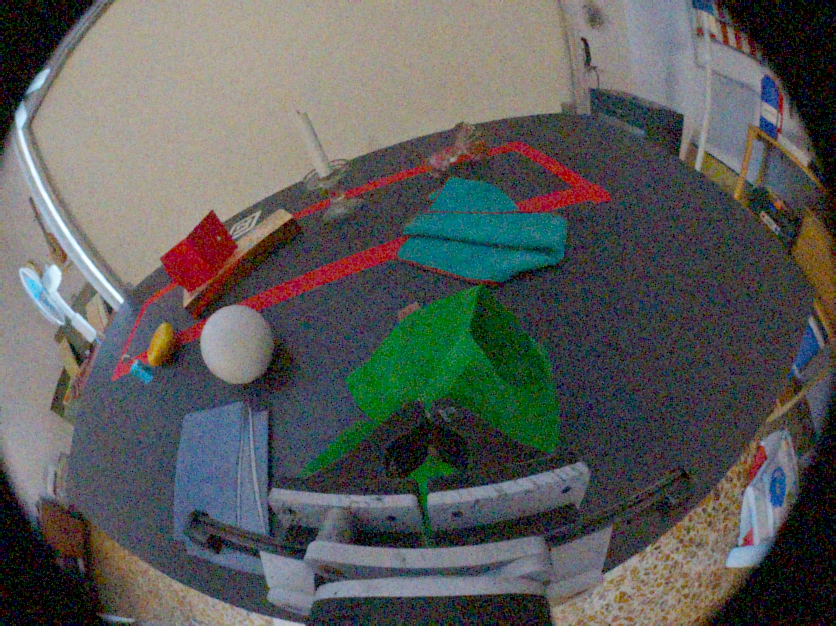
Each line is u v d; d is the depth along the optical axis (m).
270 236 0.407
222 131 0.498
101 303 0.997
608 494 0.120
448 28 0.425
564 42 0.434
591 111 1.042
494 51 0.477
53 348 1.058
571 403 0.171
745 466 0.297
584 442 0.150
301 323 0.298
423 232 0.327
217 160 0.548
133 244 0.604
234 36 0.325
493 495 0.054
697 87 0.460
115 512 0.156
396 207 0.406
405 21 0.402
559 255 0.248
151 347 0.317
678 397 0.136
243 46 0.355
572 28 0.375
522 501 0.054
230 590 0.112
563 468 0.055
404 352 0.204
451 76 0.527
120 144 0.374
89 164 0.344
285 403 0.235
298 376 0.252
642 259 0.226
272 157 0.594
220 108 0.452
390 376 0.212
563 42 0.437
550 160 0.405
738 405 0.099
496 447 0.084
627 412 0.150
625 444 0.136
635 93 0.924
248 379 0.231
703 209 0.239
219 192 0.613
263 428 0.216
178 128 0.439
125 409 0.292
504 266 0.257
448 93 0.562
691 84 0.486
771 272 0.130
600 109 0.963
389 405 0.208
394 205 0.412
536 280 0.250
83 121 0.235
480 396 0.133
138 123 0.367
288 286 0.351
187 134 0.463
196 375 0.293
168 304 0.464
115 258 0.602
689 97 0.556
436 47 0.464
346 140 0.613
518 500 0.054
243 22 0.305
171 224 0.620
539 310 0.229
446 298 0.218
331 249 0.378
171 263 0.328
